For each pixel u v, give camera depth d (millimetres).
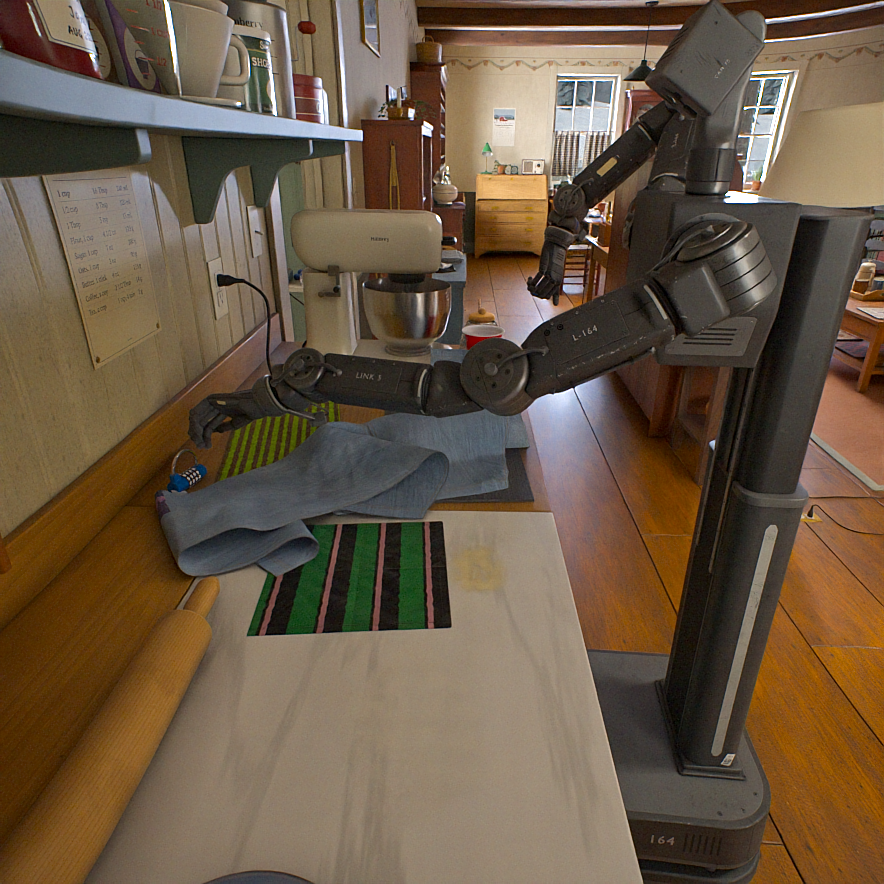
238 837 489
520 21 6436
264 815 504
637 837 1229
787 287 926
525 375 815
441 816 505
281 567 790
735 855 1231
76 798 463
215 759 549
